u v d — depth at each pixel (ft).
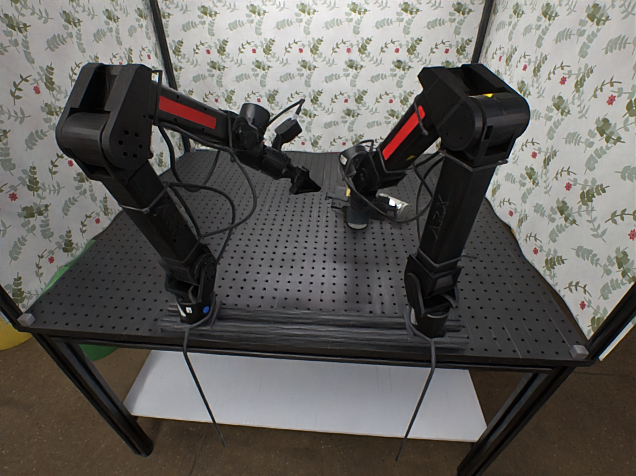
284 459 3.476
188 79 4.021
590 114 1.946
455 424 3.022
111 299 2.263
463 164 1.262
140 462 3.454
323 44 3.644
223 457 3.496
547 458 3.420
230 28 3.644
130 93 1.126
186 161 4.244
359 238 2.810
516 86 2.792
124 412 3.039
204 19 3.594
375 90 3.930
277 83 3.959
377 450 3.535
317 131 4.241
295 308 2.193
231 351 2.100
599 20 1.921
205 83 4.021
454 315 2.111
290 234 2.871
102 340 2.171
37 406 3.944
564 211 2.166
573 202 2.090
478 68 1.296
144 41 3.449
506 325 2.037
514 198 2.830
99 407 2.814
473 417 3.070
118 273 2.484
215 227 2.976
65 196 2.557
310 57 3.743
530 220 2.565
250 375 3.463
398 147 1.637
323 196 3.420
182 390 3.331
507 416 2.422
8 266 2.052
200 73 3.960
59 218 2.464
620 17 1.749
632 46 1.650
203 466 3.425
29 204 2.223
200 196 3.458
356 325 2.045
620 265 1.741
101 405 2.774
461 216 1.418
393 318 2.030
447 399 3.218
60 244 2.497
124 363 4.437
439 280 1.690
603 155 1.857
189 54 3.846
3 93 2.010
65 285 2.380
